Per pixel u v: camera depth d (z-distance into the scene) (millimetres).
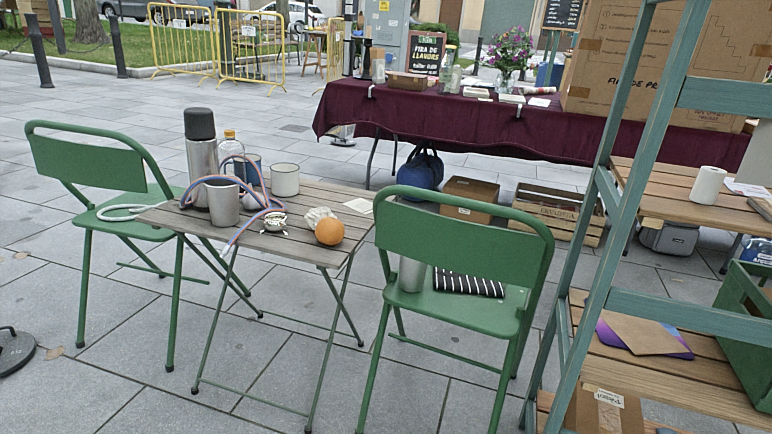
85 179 1195
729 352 921
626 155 2127
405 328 1715
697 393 835
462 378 1498
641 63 1994
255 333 1624
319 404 1355
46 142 1189
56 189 2644
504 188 3263
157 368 1436
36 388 1329
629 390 831
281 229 1074
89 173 1184
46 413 1254
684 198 761
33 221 2266
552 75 6180
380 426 1299
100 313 1660
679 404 811
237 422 1275
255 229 1090
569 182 3506
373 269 2093
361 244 2310
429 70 6389
